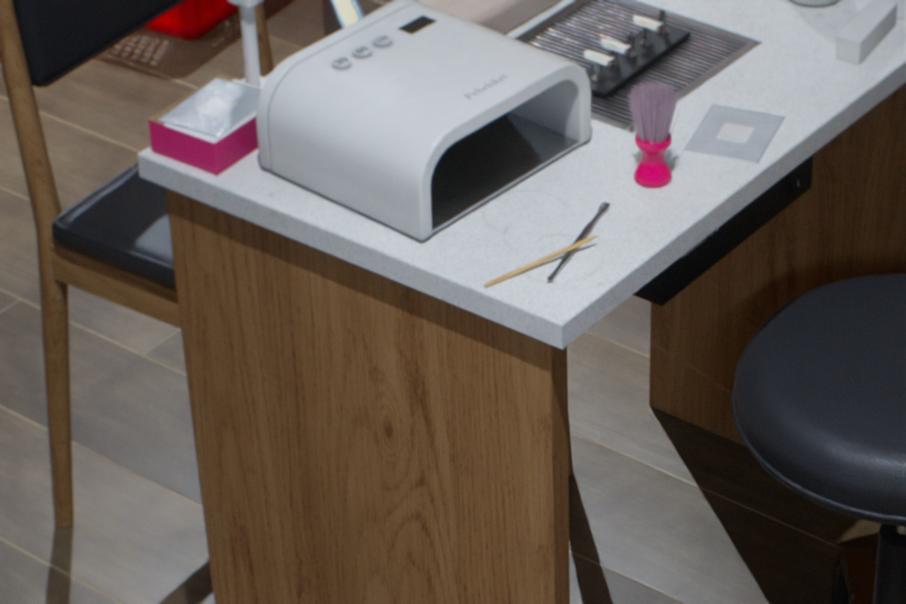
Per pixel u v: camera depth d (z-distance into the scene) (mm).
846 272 2959
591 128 2329
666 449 3208
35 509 3106
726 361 3153
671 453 3202
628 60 2416
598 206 2225
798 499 3133
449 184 2237
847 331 2461
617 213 2216
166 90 3910
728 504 3124
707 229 2231
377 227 2197
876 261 2923
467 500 2297
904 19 2503
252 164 2278
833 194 2907
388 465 2337
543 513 2244
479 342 2172
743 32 2476
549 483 2217
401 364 2249
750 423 2397
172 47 4019
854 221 2911
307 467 2413
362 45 2249
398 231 2192
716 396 3196
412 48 2245
